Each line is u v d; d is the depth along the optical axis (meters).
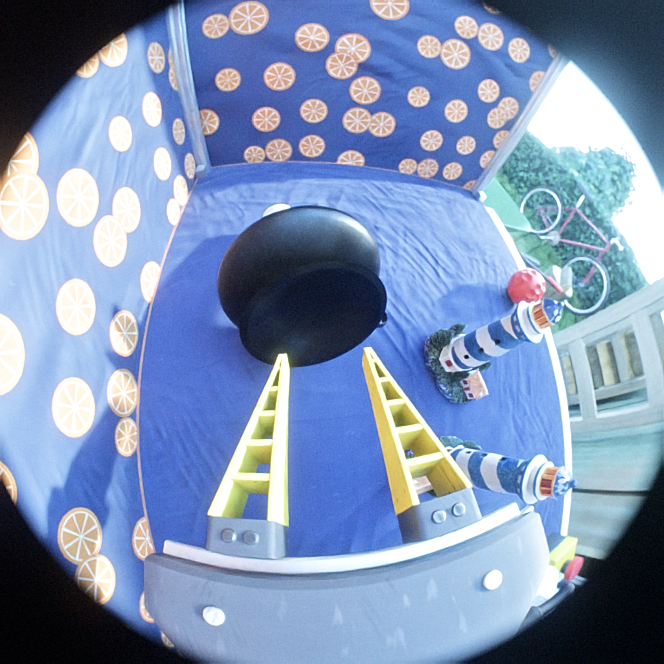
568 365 1.238
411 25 0.113
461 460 0.150
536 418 0.229
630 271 0.988
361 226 0.146
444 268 0.294
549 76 0.102
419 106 0.243
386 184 0.352
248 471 0.075
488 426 0.219
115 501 0.106
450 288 0.282
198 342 0.214
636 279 0.928
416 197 0.351
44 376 0.071
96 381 0.125
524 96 0.167
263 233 0.125
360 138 0.311
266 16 0.100
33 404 0.058
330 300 0.161
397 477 0.068
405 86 0.212
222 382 0.203
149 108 0.130
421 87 0.210
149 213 0.197
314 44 0.151
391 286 0.268
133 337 0.186
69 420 0.087
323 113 0.263
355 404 0.213
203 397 0.195
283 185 0.316
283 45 0.147
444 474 0.065
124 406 0.158
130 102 0.098
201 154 0.280
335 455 0.193
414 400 0.221
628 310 0.380
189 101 0.186
